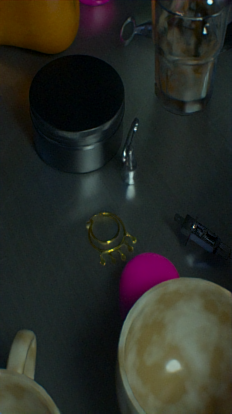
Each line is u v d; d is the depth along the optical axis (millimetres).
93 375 446
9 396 388
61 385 441
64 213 530
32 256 505
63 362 451
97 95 554
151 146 577
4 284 489
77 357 454
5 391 385
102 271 497
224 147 577
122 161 546
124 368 377
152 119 598
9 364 383
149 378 430
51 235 517
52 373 446
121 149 574
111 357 454
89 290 487
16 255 505
